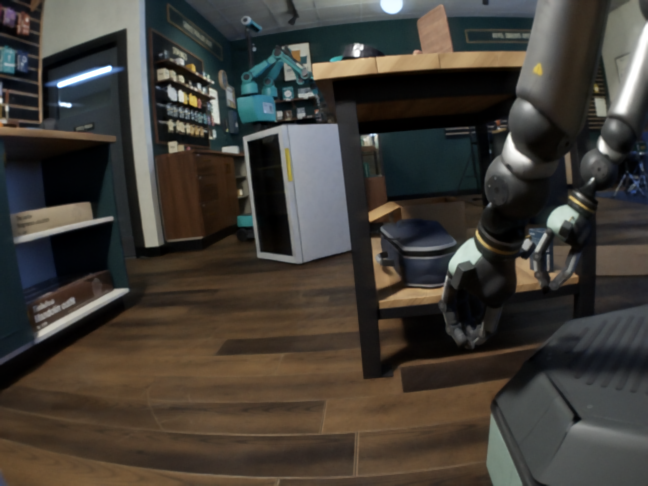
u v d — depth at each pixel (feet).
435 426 2.827
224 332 5.428
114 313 6.623
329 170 9.481
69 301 5.509
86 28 11.987
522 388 1.776
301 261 9.136
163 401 3.623
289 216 9.016
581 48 1.031
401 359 4.061
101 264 6.882
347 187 3.543
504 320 4.592
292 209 8.959
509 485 1.552
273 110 13.712
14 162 6.029
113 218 6.740
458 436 2.646
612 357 1.640
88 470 2.500
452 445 2.557
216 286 8.036
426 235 4.316
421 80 3.387
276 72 13.749
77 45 12.018
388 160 22.213
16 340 4.007
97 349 5.050
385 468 2.444
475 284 1.655
